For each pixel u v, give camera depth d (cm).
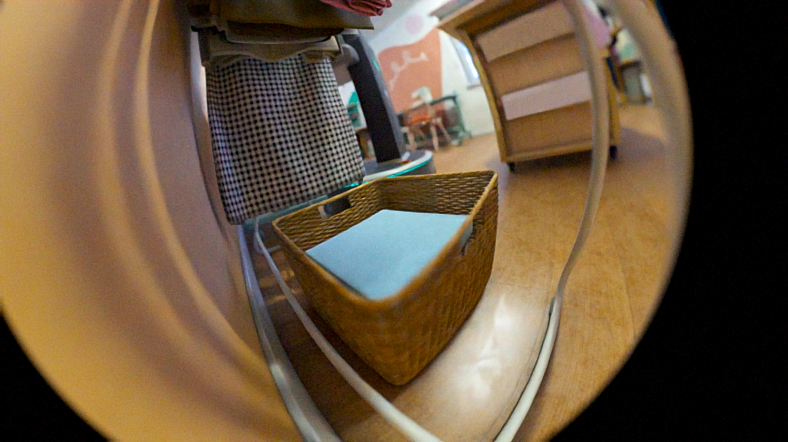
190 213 20.4
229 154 45.0
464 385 7.2
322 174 54.9
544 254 20.7
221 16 22.9
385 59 372.8
